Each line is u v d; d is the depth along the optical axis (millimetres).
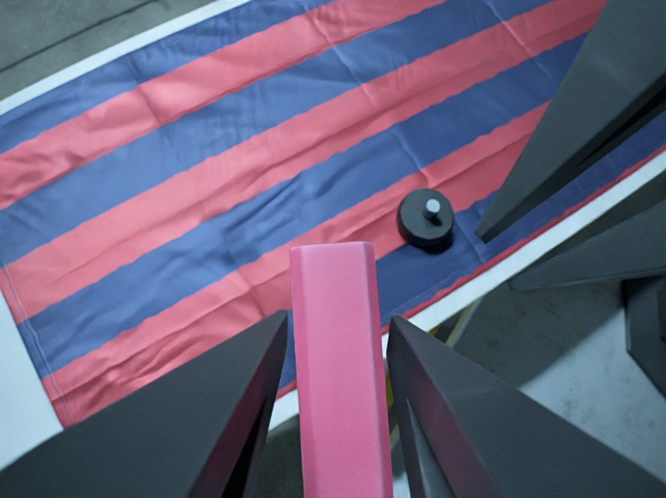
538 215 347
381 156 348
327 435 85
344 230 330
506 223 89
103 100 340
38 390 283
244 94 352
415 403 83
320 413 85
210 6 372
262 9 375
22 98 336
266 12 374
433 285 325
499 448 57
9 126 328
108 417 58
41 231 310
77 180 322
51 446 51
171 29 363
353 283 91
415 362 84
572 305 544
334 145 347
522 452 57
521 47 389
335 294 90
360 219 333
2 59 1161
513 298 539
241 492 75
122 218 318
